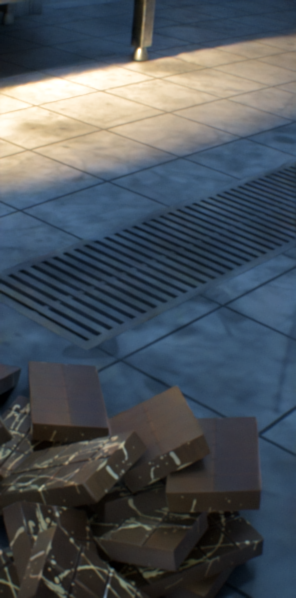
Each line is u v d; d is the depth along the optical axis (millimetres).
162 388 1037
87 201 1494
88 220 1427
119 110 1948
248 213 1510
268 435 973
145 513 759
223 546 764
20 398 965
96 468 717
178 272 1294
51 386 959
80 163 1646
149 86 2137
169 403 845
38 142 1730
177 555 705
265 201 1557
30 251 1317
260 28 2887
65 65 2257
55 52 2372
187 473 745
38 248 1327
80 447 789
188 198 1539
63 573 639
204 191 1573
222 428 828
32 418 883
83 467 736
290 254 1377
